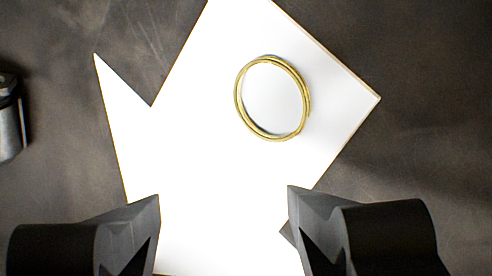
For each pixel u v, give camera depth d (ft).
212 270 1.022
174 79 0.953
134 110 1.007
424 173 0.809
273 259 0.957
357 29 0.799
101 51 1.011
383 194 0.845
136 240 0.683
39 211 1.195
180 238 1.036
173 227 1.036
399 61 0.785
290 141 0.887
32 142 1.150
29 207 1.206
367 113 0.821
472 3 0.724
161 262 1.072
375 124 0.823
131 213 0.698
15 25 1.089
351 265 0.549
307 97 0.847
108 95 1.025
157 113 0.986
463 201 0.794
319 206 0.677
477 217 0.791
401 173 0.824
